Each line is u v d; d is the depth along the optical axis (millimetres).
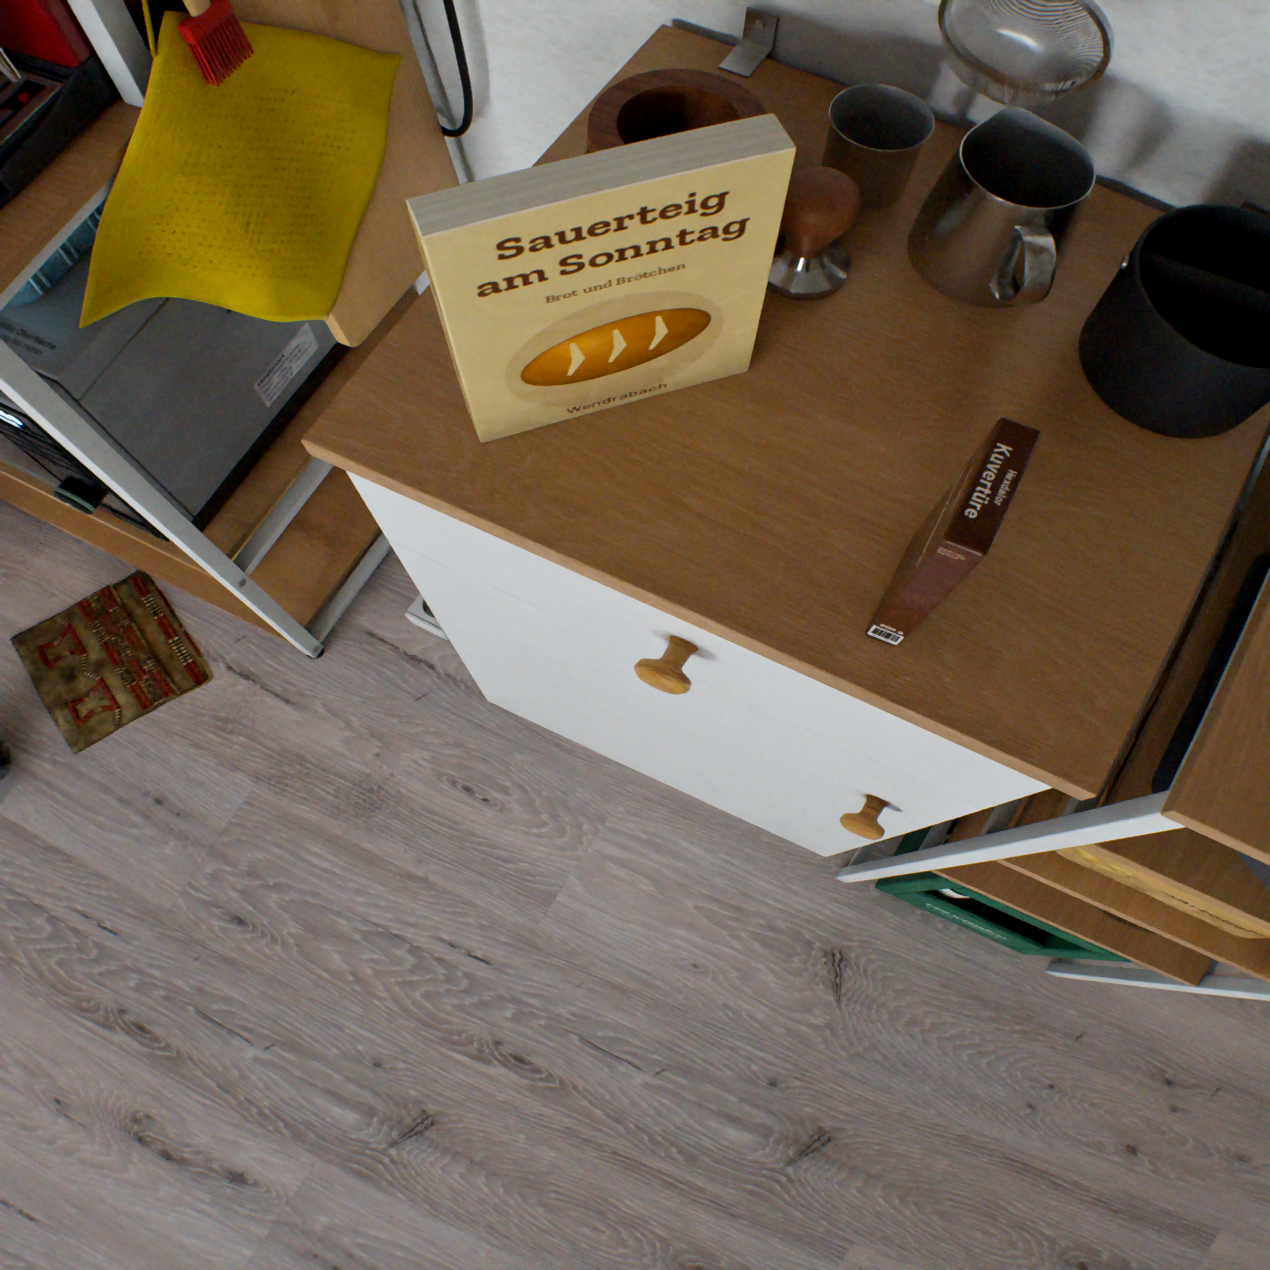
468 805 1392
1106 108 598
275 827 1383
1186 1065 1295
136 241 706
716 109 613
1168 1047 1302
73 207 628
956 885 1061
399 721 1422
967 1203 1252
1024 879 976
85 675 1430
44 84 603
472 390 533
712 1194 1258
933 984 1329
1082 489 587
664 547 577
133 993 1322
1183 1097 1284
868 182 609
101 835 1378
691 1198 1257
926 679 557
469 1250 1237
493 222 409
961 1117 1282
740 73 666
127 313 813
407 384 603
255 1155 1267
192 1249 1232
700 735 924
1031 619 566
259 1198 1252
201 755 1409
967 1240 1238
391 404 600
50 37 567
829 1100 1290
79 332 799
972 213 552
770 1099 1291
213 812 1388
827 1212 1251
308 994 1325
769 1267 1232
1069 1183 1256
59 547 1489
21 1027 1307
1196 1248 1228
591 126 593
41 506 1447
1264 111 544
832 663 559
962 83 633
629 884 1365
